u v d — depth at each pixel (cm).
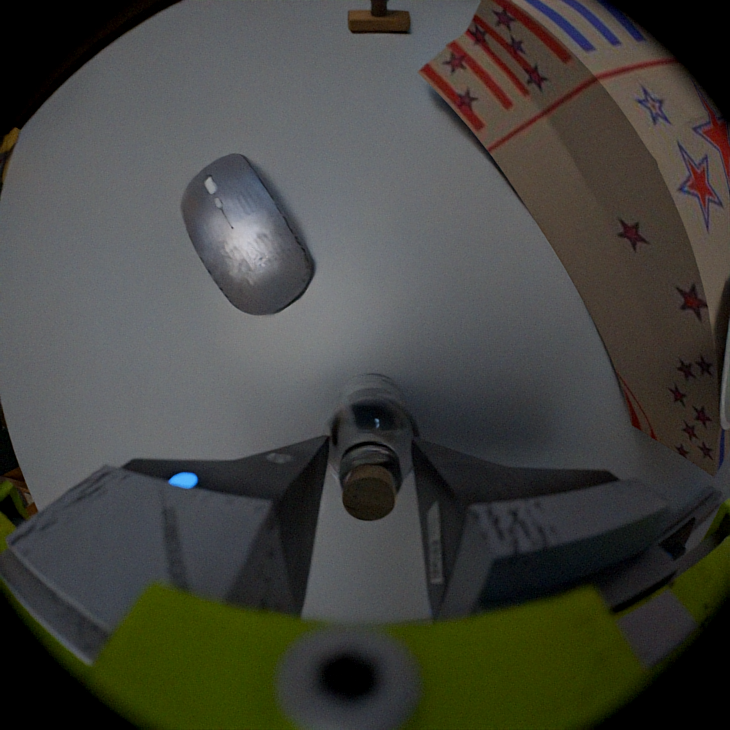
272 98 14.8
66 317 17.1
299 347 17.0
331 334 16.9
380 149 15.4
